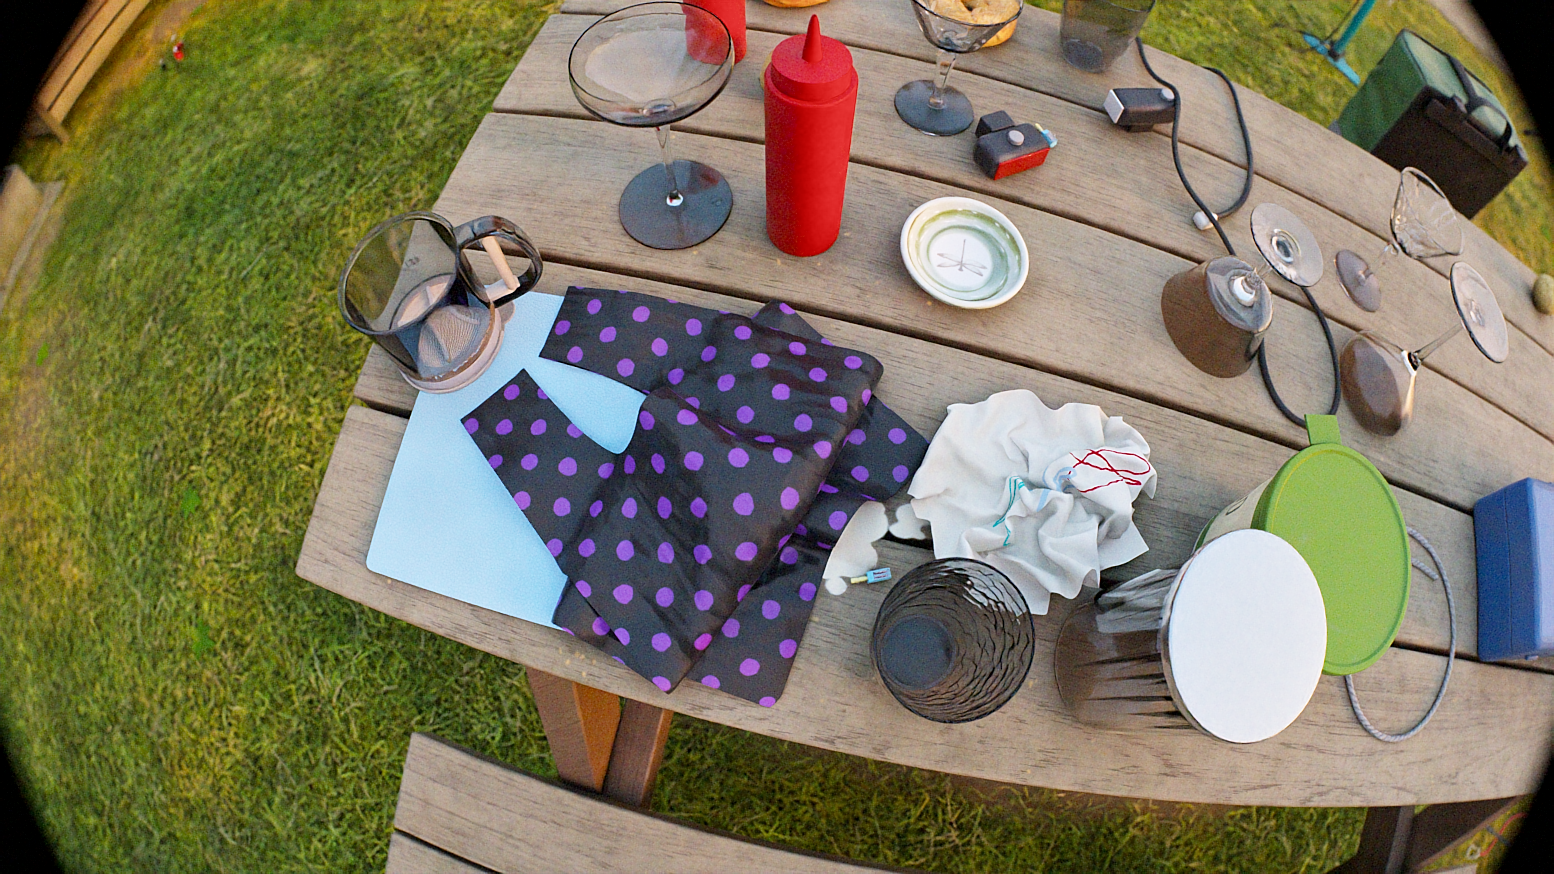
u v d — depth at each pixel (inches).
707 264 21.44
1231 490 19.56
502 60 62.00
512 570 18.61
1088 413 19.21
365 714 44.49
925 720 17.78
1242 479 19.67
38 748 40.26
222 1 71.18
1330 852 40.82
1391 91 27.11
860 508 19.33
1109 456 18.22
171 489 48.96
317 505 19.20
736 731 45.01
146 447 50.07
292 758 43.01
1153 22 65.74
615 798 29.28
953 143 23.01
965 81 23.97
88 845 38.05
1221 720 11.46
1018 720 17.75
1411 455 19.98
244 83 63.43
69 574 46.10
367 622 46.45
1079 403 19.34
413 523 18.93
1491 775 16.11
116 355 52.38
